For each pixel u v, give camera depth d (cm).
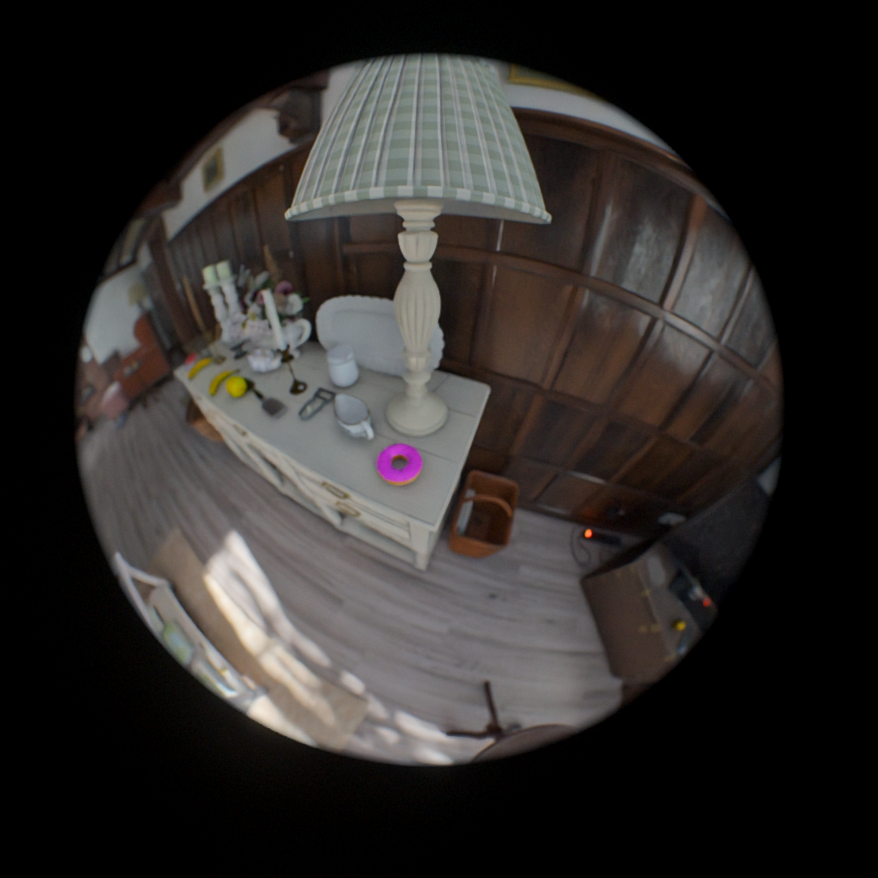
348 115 12.4
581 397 73.4
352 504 63.6
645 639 43.3
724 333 33.0
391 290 75.7
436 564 109.5
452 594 97.8
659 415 61.7
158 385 210.4
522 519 128.0
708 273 28.2
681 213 23.8
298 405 67.8
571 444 88.2
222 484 128.7
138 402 182.3
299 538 112.8
